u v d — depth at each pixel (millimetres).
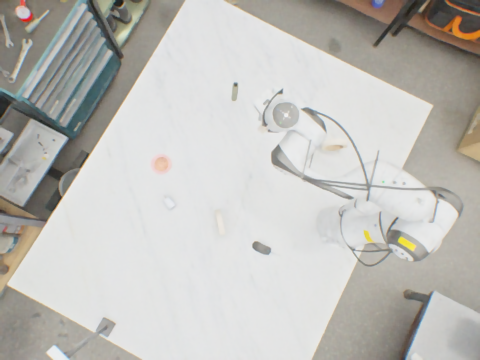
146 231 1623
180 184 1659
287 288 1599
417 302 2487
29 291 1573
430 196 897
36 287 1576
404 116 1734
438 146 2660
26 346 2388
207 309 1577
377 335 2448
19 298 2431
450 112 2701
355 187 939
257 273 1606
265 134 1705
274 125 986
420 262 2529
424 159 2642
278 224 1641
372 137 1715
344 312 2465
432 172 2629
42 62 1825
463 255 2543
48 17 1848
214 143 1693
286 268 1612
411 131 1724
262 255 1618
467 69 2754
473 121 2623
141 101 1716
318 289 1602
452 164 2641
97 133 2615
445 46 2779
